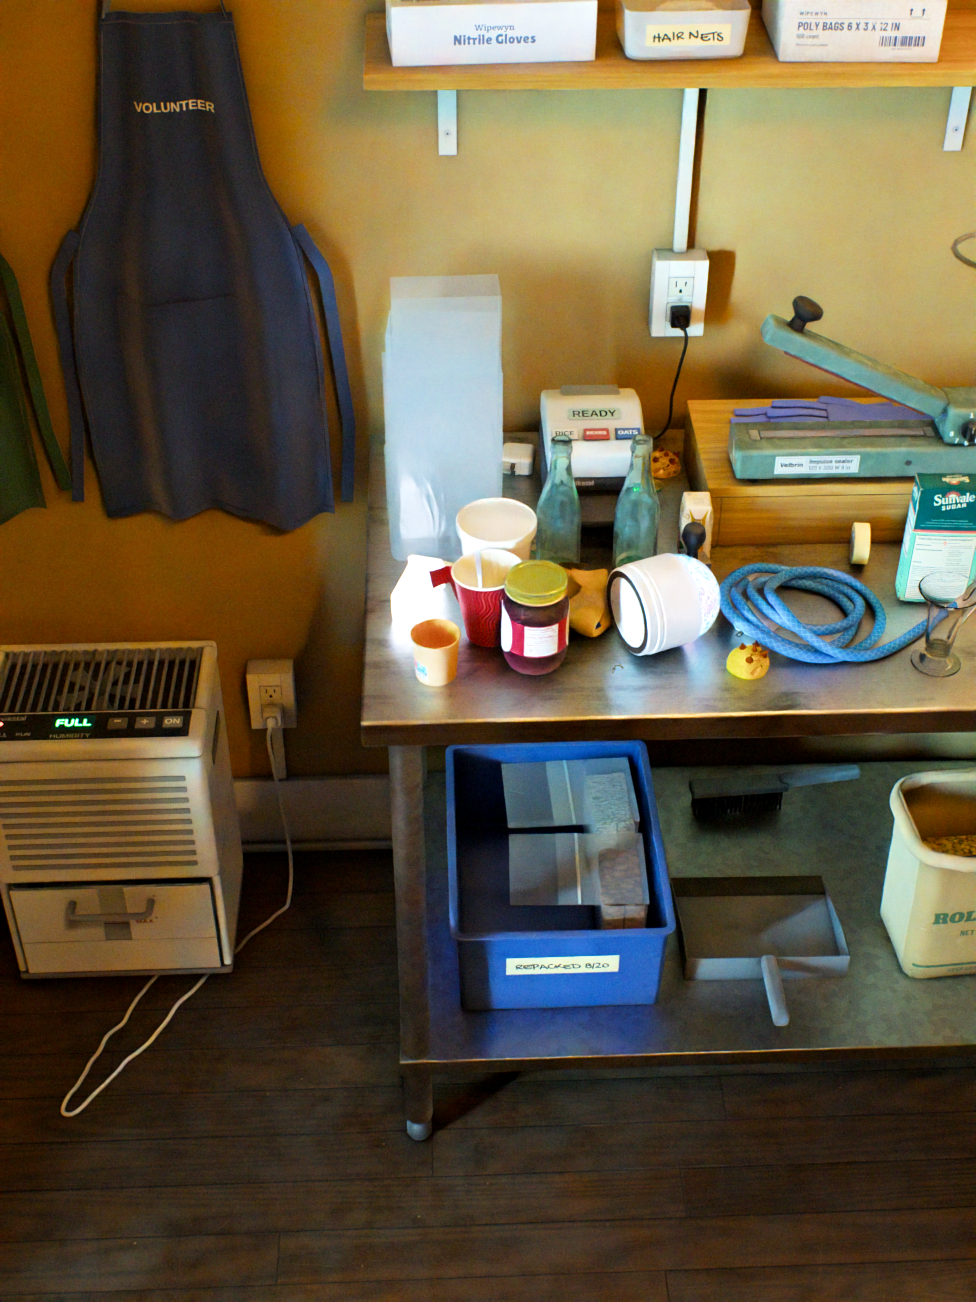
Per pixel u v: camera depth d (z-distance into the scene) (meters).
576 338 2.500
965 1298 2.391
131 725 2.539
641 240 2.411
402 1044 2.462
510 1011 2.530
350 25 2.209
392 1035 2.744
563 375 2.536
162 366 2.432
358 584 2.750
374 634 2.165
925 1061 2.715
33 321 2.441
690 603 2.078
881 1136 2.602
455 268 2.423
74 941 2.750
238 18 2.197
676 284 2.409
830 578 2.246
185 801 2.577
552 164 2.337
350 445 2.565
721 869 2.765
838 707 2.062
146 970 2.803
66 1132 2.592
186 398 2.486
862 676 2.109
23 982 2.822
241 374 2.478
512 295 2.453
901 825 2.474
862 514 2.307
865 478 2.291
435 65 2.044
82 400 2.523
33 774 2.531
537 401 2.561
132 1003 2.782
